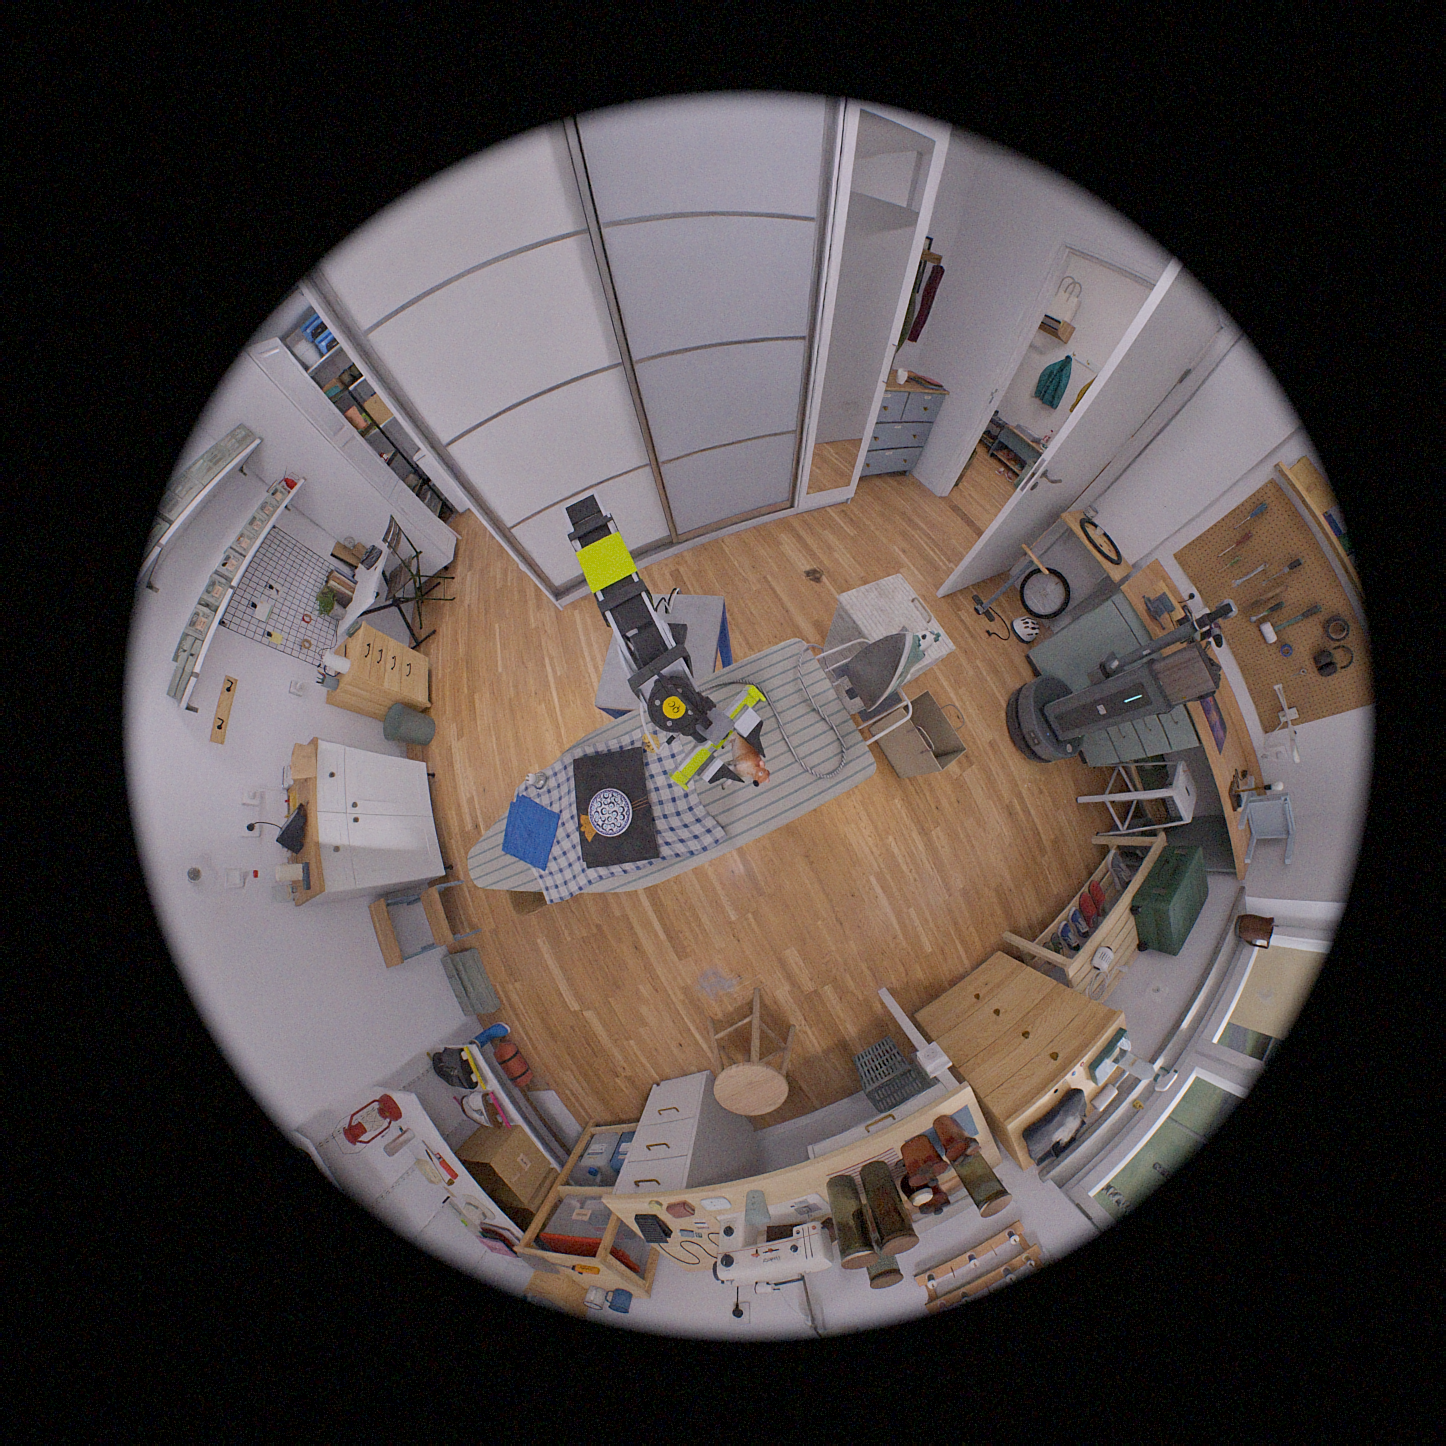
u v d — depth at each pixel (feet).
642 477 4.336
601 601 1.193
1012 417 6.845
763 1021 3.708
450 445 2.255
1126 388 1.191
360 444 2.755
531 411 2.523
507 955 3.911
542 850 1.881
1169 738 2.668
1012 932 3.912
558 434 3.008
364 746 3.904
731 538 6.340
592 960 3.990
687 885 4.400
